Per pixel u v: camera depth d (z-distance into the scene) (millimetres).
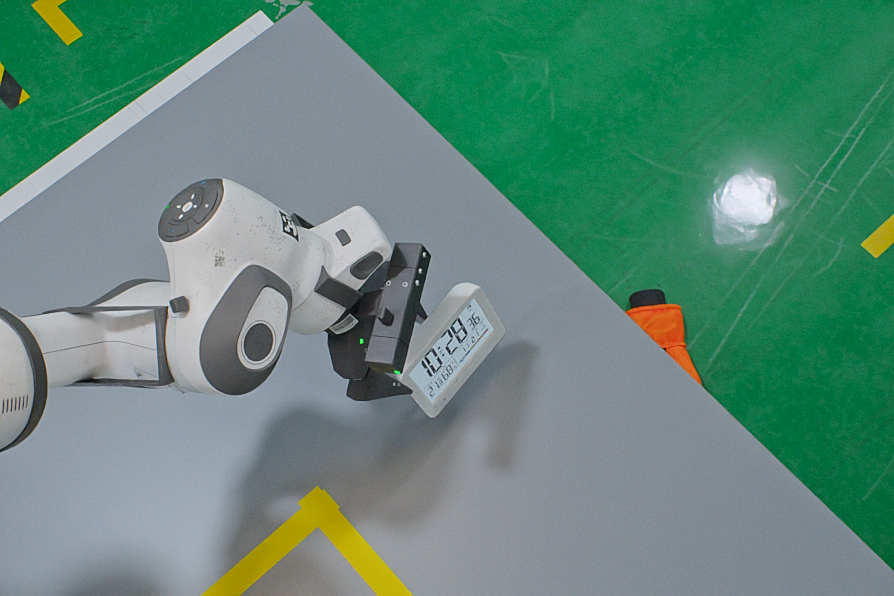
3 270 1381
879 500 2044
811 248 2233
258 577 1240
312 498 1272
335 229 1057
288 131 1451
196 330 927
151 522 1264
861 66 2390
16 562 1248
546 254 1383
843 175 2293
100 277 1377
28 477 1284
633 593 1230
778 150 2316
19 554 1252
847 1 2453
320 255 1020
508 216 1403
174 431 1303
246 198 957
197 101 1469
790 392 2122
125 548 1253
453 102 2366
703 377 2135
